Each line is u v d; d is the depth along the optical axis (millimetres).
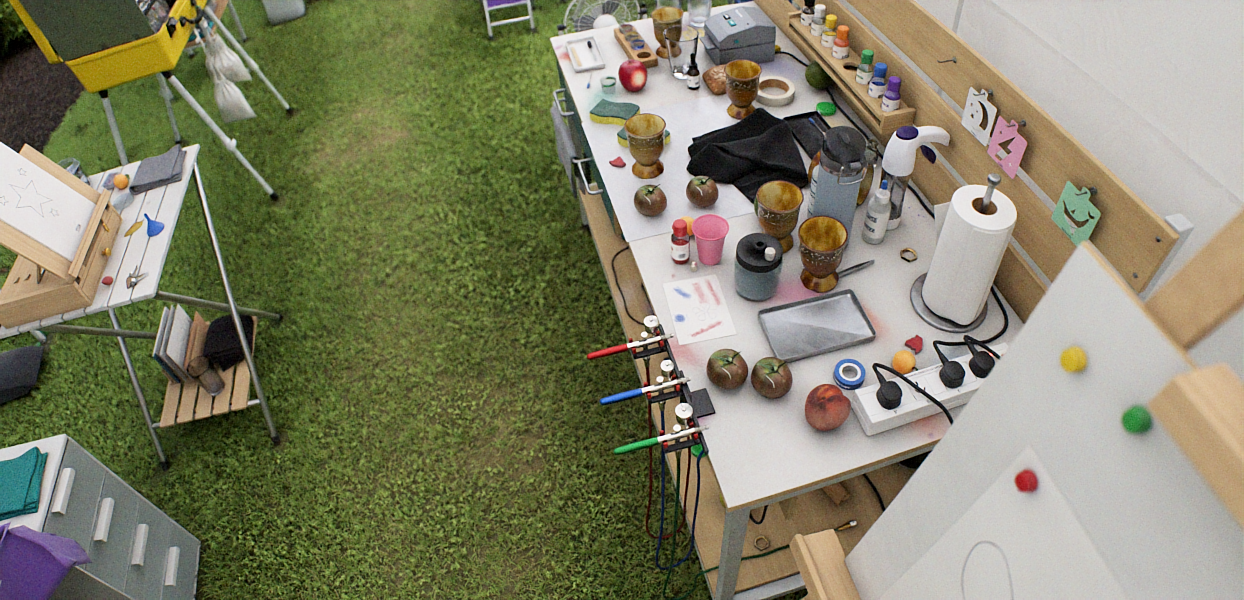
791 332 1236
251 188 2952
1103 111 1122
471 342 2273
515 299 2364
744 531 1135
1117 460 485
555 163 2827
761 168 1531
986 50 1396
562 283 2408
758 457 1083
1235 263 388
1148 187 1063
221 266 1951
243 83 3662
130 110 3607
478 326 2300
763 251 1239
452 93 3300
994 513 627
